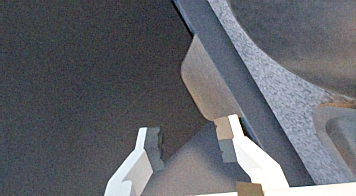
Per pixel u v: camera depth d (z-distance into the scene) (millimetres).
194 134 215
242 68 252
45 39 189
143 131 134
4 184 154
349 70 87
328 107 159
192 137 213
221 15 241
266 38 115
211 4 247
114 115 193
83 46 199
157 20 235
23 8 190
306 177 243
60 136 174
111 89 198
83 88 190
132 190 103
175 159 211
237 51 256
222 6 233
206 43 243
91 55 200
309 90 187
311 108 194
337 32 84
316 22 89
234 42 243
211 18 255
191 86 223
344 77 90
